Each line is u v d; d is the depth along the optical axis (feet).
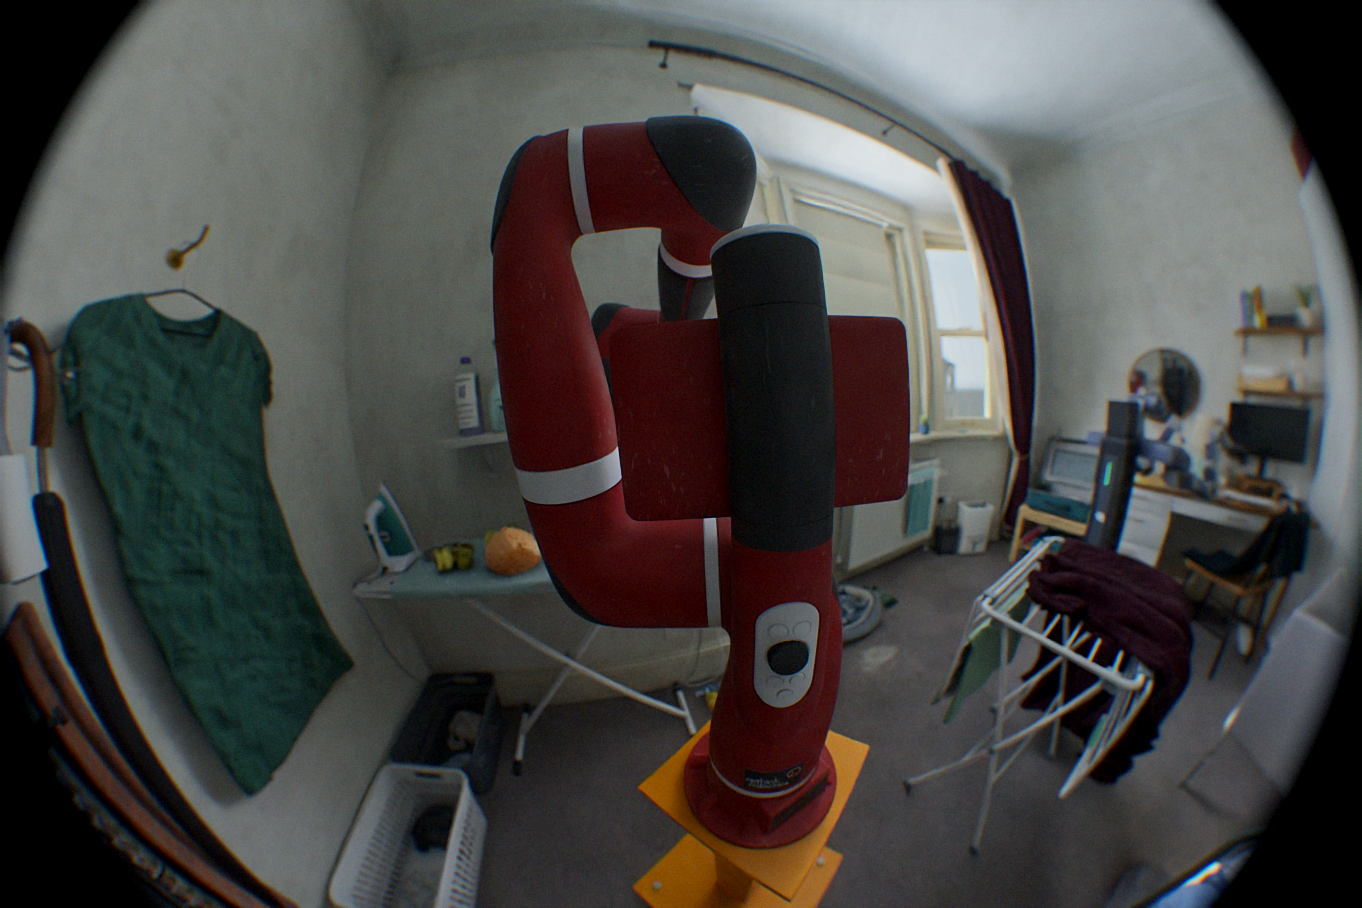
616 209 0.733
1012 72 1.666
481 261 2.833
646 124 0.596
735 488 0.731
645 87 2.833
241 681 0.706
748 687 0.749
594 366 0.873
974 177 3.819
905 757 2.219
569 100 2.657
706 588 0.894
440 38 1.715
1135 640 0.631
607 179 0.650
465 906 0.839
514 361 0.752
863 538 5.732
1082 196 2.688
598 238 3.110
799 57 2.832
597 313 1.925
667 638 3.902
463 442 2.535
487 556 2.338
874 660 3.865
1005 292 4.330
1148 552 2.064
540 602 3.517
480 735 2.374
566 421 0.819
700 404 0.801
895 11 1.583
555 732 3.182
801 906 1.039
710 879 1.408
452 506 3.126
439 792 1.796
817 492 0.647
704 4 2.035
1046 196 3.488
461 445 2.533
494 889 1.129
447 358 2.908
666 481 0.844
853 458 0.790
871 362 0.744
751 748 0.739
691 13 2.189
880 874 1.123
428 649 3.207
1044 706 1.698
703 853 1.669
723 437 0.810
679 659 4.028
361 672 2.033
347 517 2.472
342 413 2.533
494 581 2.248
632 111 2.878
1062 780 1.015
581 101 2.697
